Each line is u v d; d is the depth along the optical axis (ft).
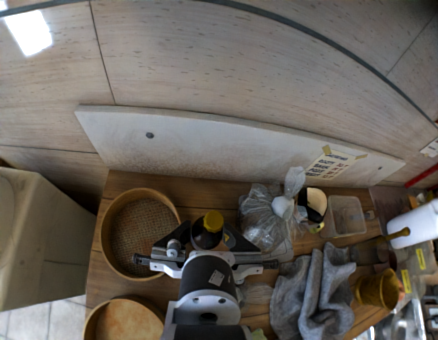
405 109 0.815
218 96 0.848
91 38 0.502
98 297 0.832
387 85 0.694
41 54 0.472
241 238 0.735
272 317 1.008
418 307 1.195
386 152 1.288
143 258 0.550
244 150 1.140
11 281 0.548
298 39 0.583
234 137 1.026
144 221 1.169
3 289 0.484
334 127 1.035
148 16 0.488
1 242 0.570
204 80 0.764
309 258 1.291
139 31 0.531
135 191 1.119
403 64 0.562
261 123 0.988
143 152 1.115
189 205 1.326
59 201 1.193
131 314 0.839
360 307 1.131
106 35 0.511
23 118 0.746
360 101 0.825
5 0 0.243
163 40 0.581
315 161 1.275
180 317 0.362
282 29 0.554
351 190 1.820
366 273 1.321
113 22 0.475
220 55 0.659
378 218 1.721
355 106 0.863
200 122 0.911
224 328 0.285
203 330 0.272
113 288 0.896
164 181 1.371
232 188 1.481
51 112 0.773
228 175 1.428
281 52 0.641
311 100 0.857
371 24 0.458
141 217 1.177
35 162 1.234
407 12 0.361
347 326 0.859
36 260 0.814
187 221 0.842
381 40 0.501
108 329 0.740
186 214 1.286
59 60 0.531
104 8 0.420
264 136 1.022
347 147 1.121
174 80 0.751
